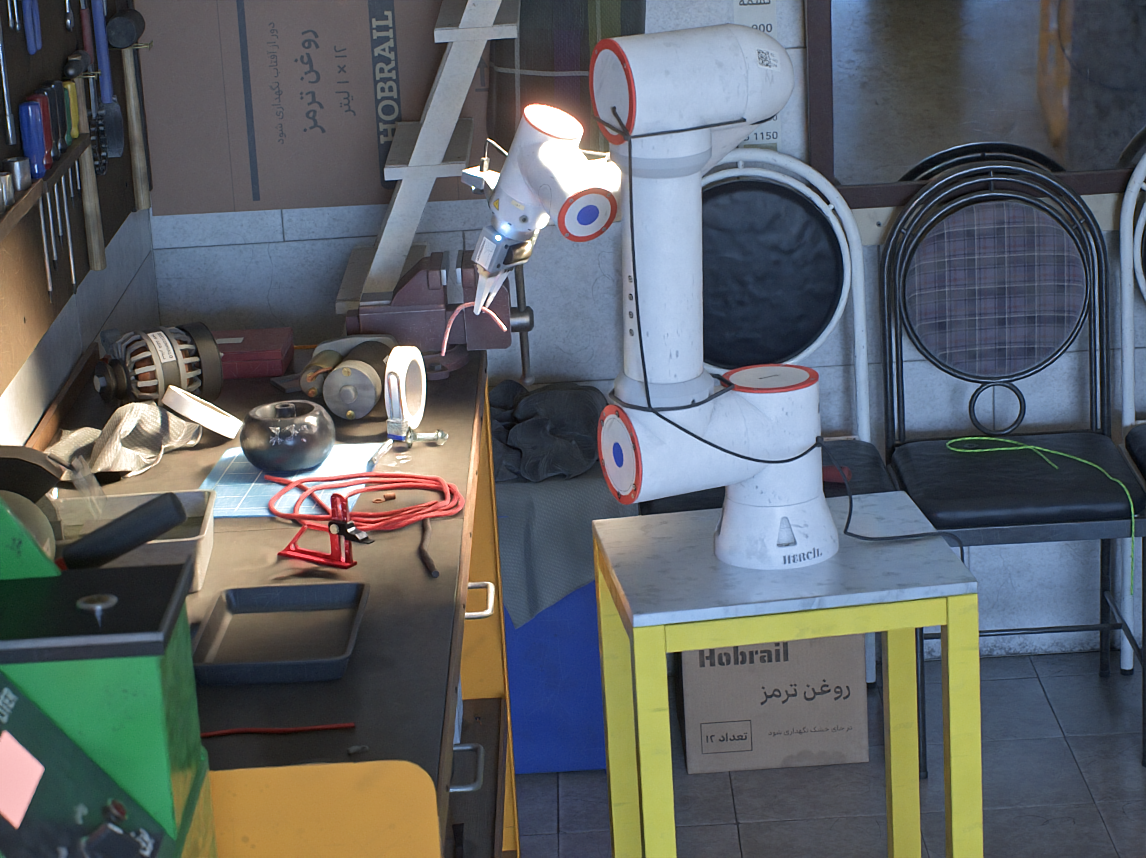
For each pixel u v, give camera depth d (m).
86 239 4.201
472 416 3.906
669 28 4.940
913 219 4.899
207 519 3.294
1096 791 4.656
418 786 2.594
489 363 5.110
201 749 2.331
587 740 4.821
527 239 3.597
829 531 3.308
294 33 4.934
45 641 2.128
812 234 4.877
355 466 3.698
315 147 4.990
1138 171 4.875
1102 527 4.619
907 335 5.095
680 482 3.219
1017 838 4.501
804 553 3.279
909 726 3.587
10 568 2.290
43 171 3.701
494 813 4.057
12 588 2.268
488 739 4.325
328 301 5.078
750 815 4.649
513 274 5.064
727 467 3.234
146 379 3.949
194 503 3.410
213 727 2.855
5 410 3.734
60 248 3.991
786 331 4.931
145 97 4.965
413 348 3.851
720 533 3.322
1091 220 4.890
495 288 3.659
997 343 4.923
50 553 3.038
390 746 2.778
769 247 4.879
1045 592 5.232
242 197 5.015
